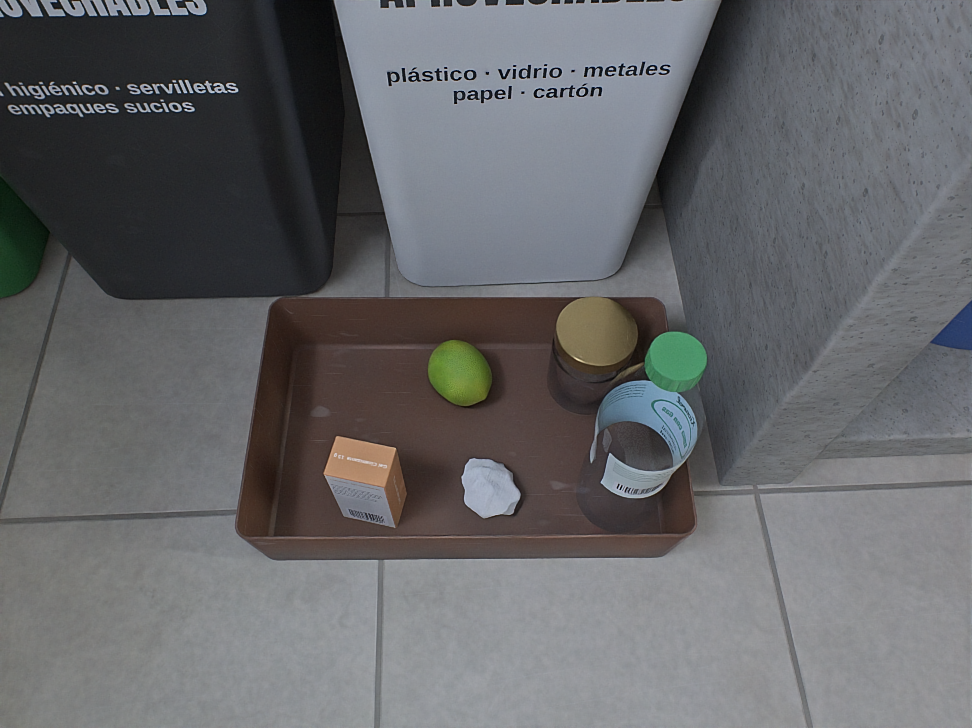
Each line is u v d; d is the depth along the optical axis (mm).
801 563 589
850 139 394
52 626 558
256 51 465
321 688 540
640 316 645
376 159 570
